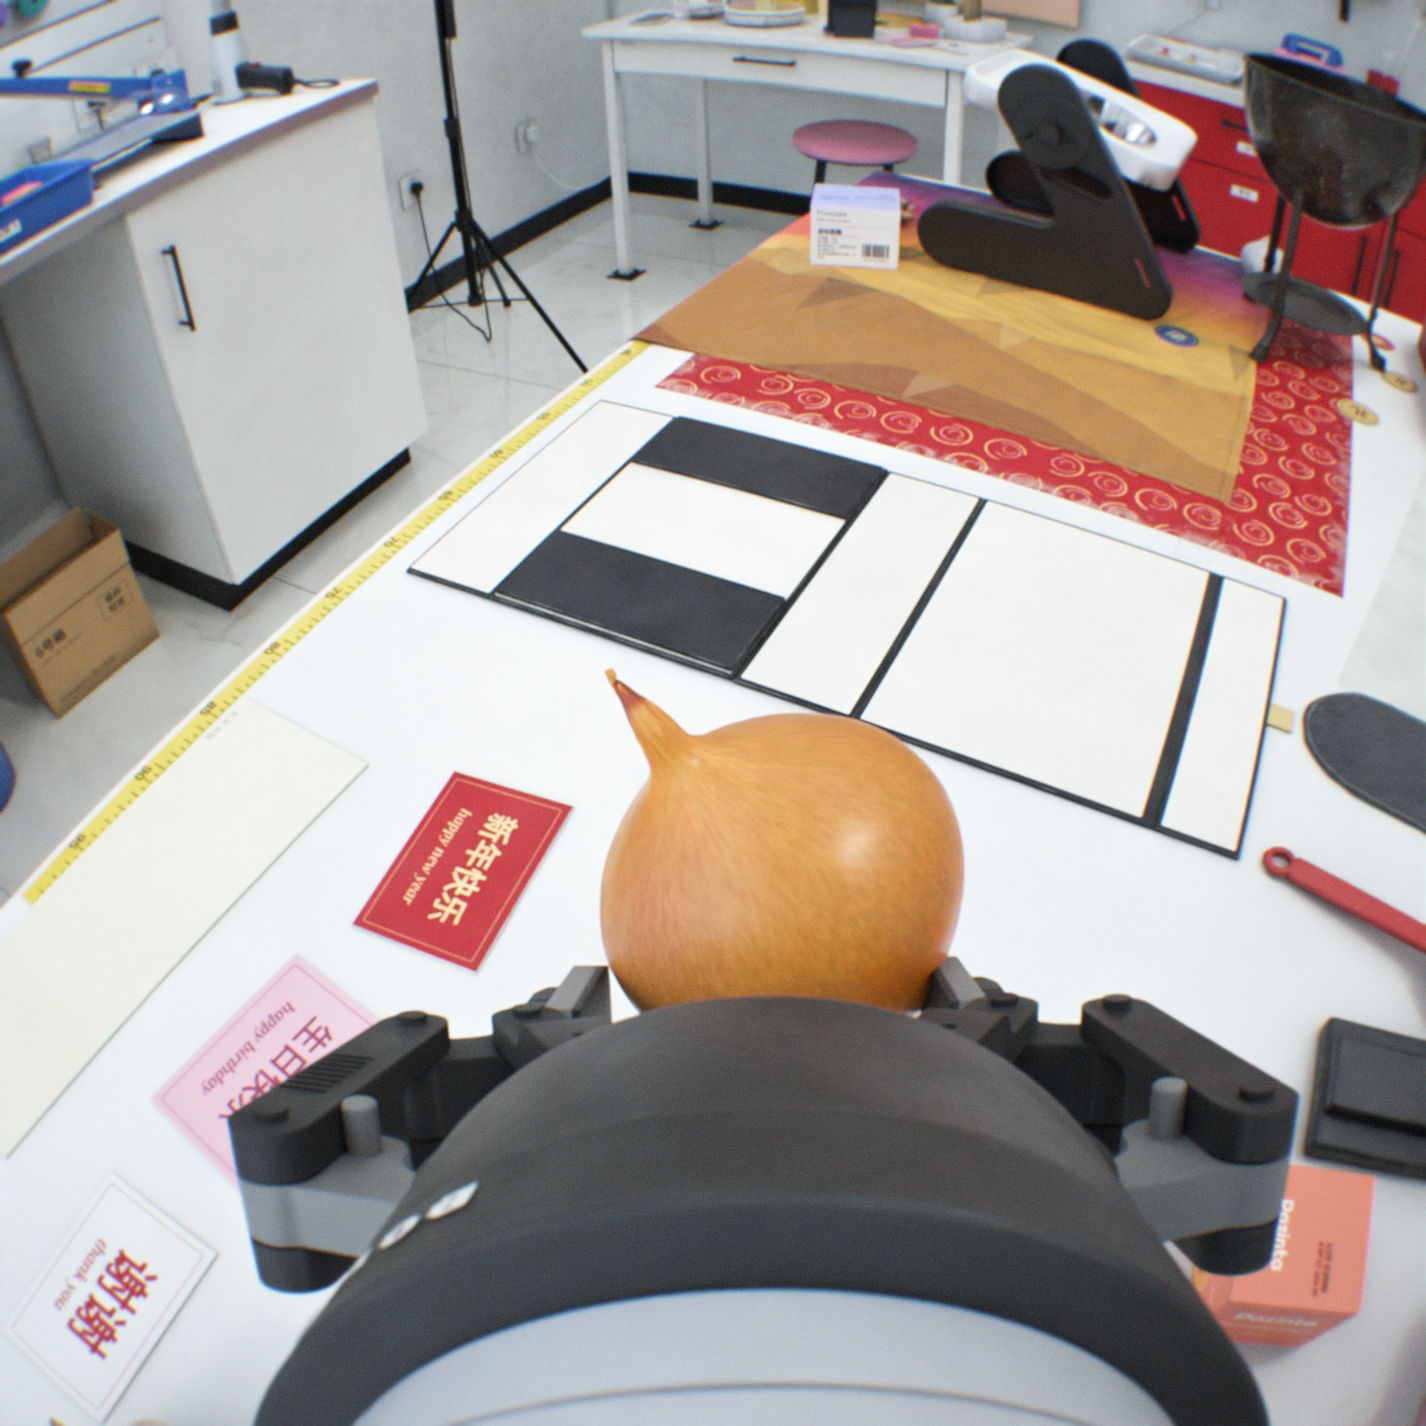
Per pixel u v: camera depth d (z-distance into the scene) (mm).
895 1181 58
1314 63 1756
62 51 1499
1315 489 643
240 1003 413
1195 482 643
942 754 493
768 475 638
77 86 1372
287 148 1536
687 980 196
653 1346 50
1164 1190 117
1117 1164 125
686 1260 56
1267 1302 271
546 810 478
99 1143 365
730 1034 86
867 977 192
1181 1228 118
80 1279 322
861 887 191
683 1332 51
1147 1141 131
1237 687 514
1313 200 664
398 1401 53
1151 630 544
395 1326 57
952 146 2189
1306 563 588
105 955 425
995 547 593
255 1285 330
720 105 3038
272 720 521
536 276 2925
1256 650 533
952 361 747
